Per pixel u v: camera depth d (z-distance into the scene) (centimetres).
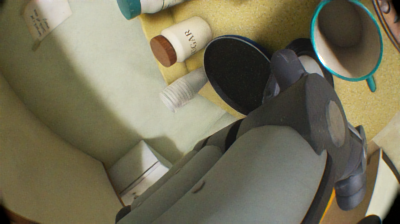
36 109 19.5
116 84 37.2
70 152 28.6
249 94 34.4
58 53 20.2
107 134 42.2
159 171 49.7
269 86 13.4
